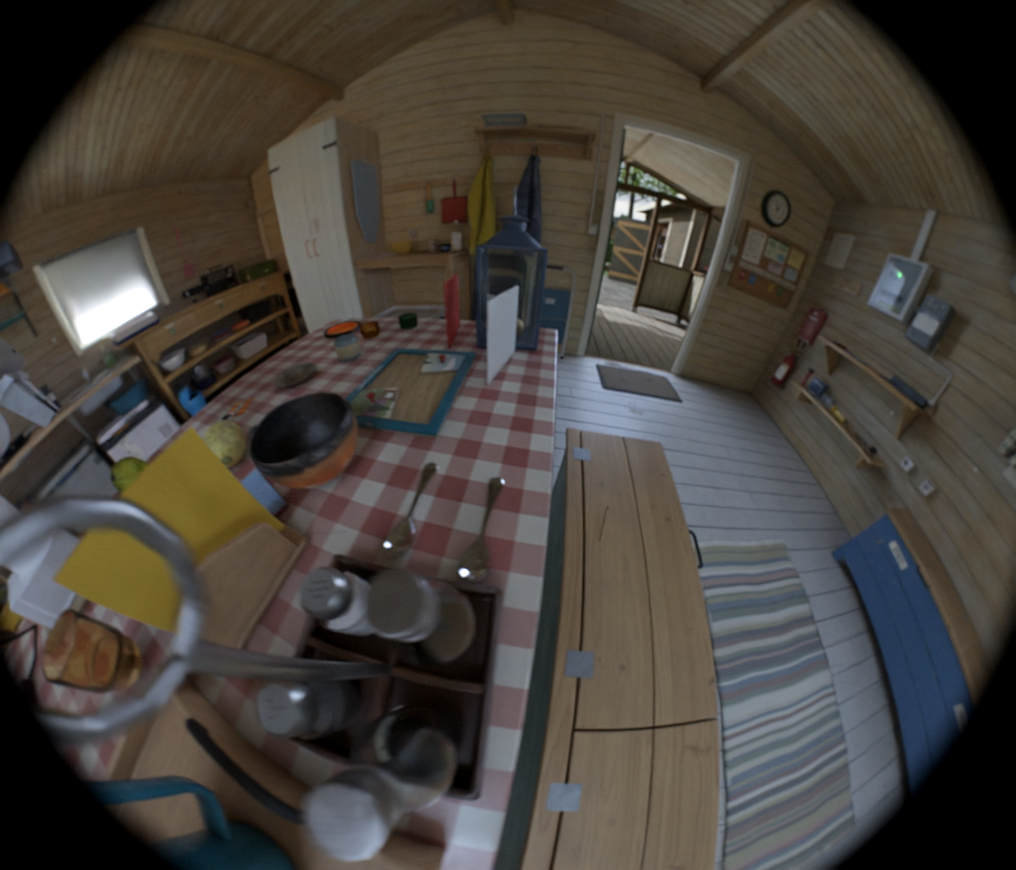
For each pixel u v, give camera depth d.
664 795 0.151
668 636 0.378
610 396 1.838
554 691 0.322
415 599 0.082
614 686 0.320
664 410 1.745
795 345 1.479
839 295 0.953
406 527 0.262
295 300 2.302
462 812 0.074
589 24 0.528
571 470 0.719
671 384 2.059
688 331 1.942
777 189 0.923
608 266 8.823
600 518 0.602
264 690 0.074
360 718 0.117
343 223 1.364
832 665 0.380
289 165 1.036
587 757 0.229
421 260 1.574
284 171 1.063
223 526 0.157
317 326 1.992
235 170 1.130
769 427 1.673
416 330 0.705
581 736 0.258
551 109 1.045
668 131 0.958
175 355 1.131
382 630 0.072
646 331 3.201
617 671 0.341
